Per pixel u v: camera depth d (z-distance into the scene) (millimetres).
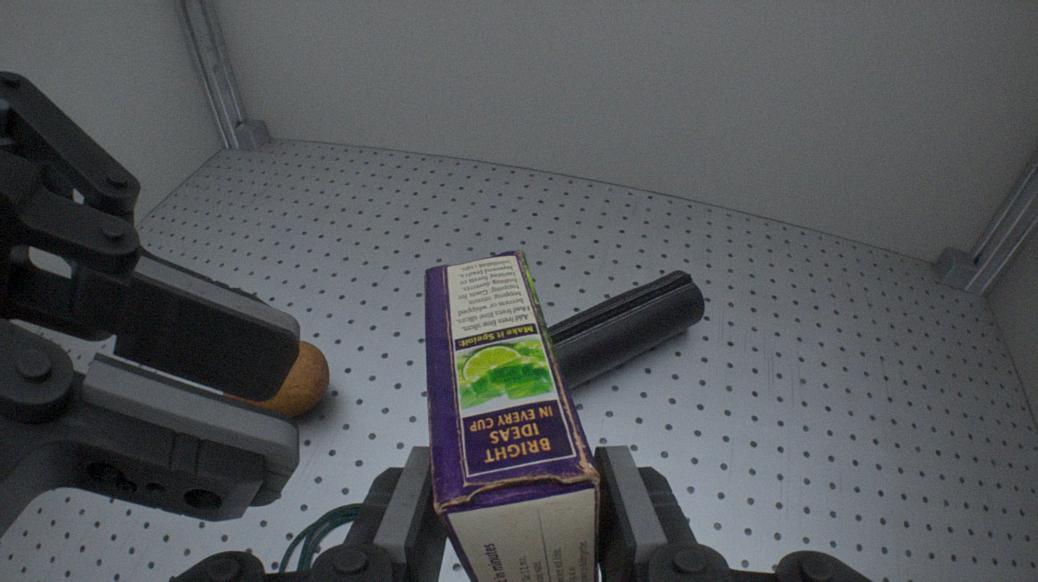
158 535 309
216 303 85
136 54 498
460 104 590
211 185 635
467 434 82
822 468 350
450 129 621
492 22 500
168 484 62
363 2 516
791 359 426
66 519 305
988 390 385
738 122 497
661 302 408
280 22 560
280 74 623
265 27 570
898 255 529
